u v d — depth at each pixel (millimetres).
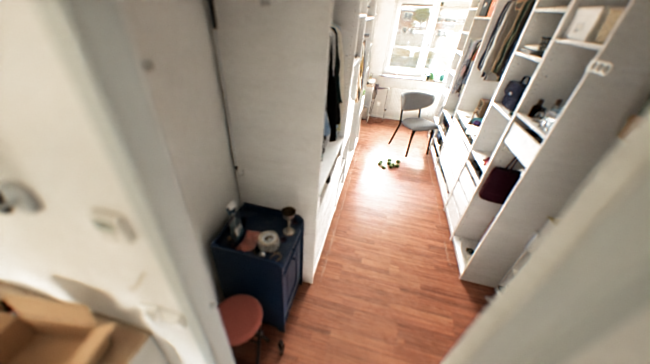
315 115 1334
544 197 1698
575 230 463
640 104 1315
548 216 1762
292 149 1485
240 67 1298
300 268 2043
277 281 1501
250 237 1558
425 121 4081
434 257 2484
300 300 2046
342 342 1806
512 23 2539
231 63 1299
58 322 916
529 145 1676
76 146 513
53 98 456
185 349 1042
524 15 2168
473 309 2066
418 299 2110
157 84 1004
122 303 938
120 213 608
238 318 1433
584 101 1366
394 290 2166
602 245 392
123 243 639
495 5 2733
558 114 1592
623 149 389
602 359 456
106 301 971
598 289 379
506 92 2183
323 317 1944
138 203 545
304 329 1865
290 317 1931
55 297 1108
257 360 1539
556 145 1513
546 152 1547
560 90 1754
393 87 5204
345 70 2094
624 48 1219
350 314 1975
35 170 600
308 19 1103
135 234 643
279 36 1170
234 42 1238
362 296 2104
